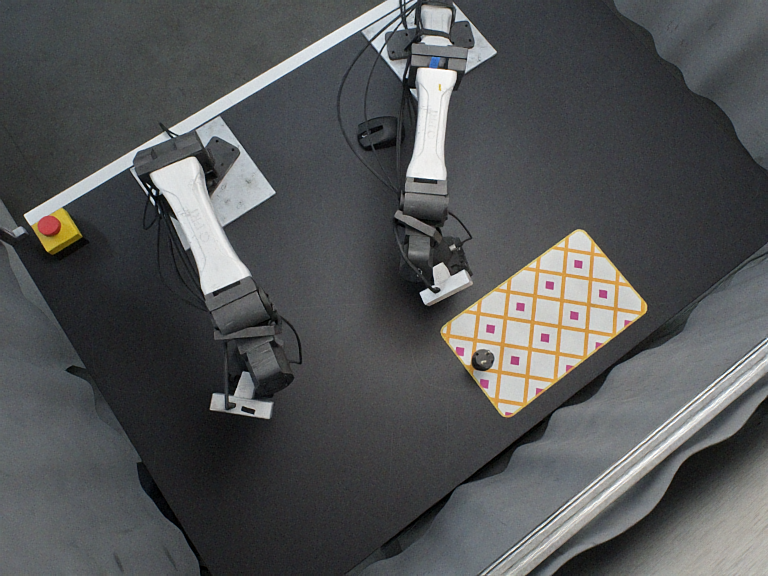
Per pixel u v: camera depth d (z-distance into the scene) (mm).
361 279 1199
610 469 535
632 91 1329
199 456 1102
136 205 1224
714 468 734
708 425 590
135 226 1213
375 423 1127
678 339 1128
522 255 1222
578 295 1202
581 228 1241
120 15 2222
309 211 1233
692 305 1902
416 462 1111
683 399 696
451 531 881
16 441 759
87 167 2062
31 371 934
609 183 1270
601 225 1245
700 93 1326
